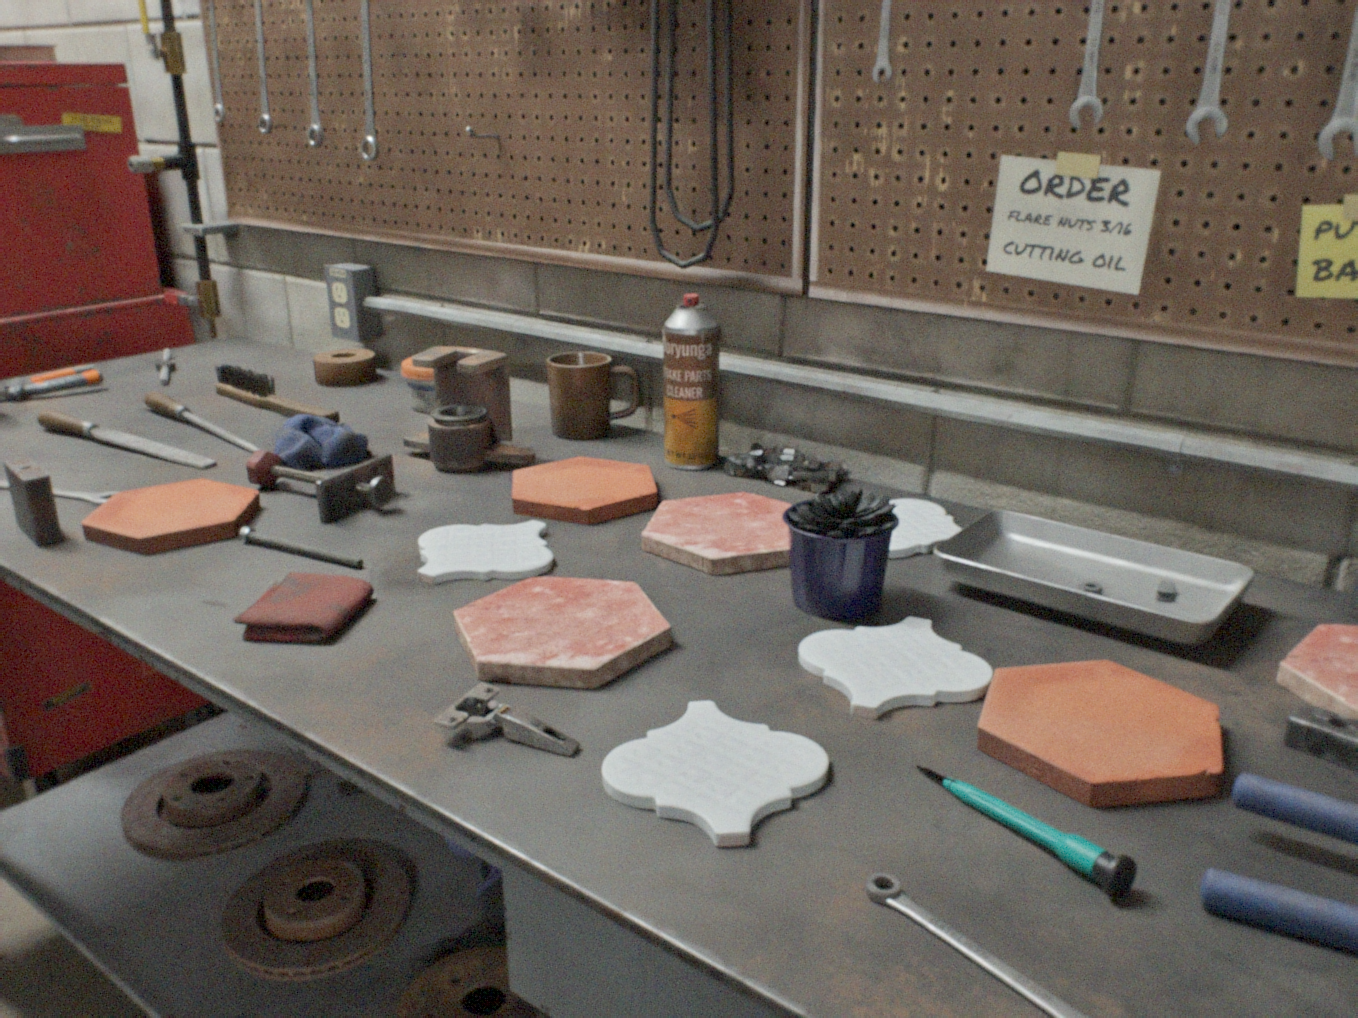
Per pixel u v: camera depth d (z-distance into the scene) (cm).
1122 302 109.2
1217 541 112.2
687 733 80.6
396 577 108.5
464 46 154.1
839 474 131.6
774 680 89.7
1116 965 60.9
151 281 212.9
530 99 149.3
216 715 241.6
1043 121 109.3
